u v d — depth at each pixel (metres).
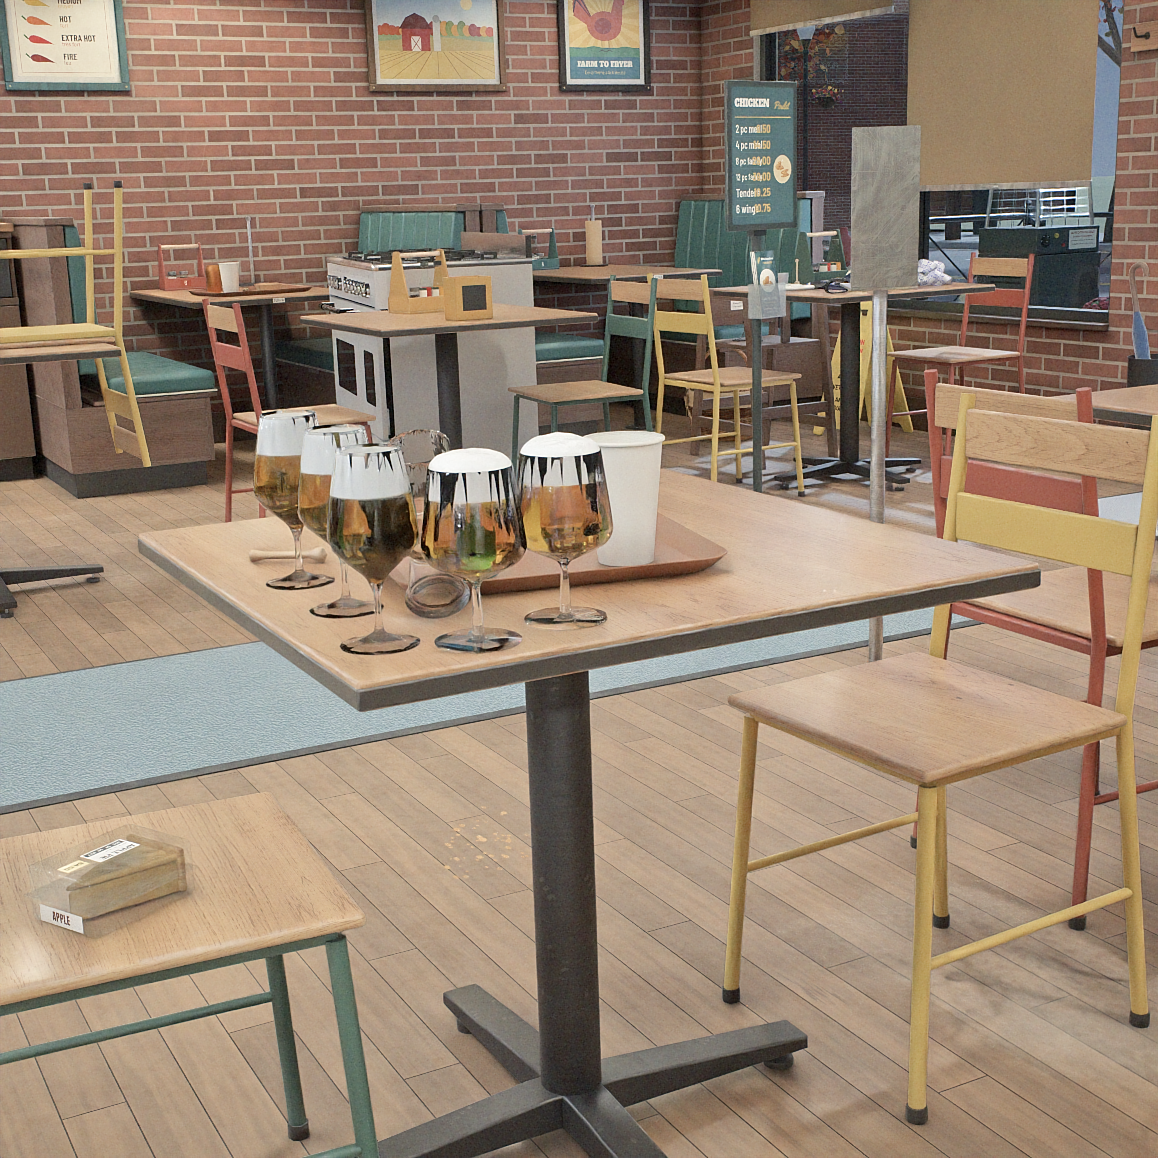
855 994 2.368
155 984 2.469
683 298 5.872
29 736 3.622
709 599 1.604
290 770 3.371
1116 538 2.143
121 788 3.289
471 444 6.148
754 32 8.256
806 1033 2.264
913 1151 1.984
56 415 6.674
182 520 6.061
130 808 3.189
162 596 4.899
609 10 8.506
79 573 5.071
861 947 2.512
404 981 2.451
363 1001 2.394
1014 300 6.550
